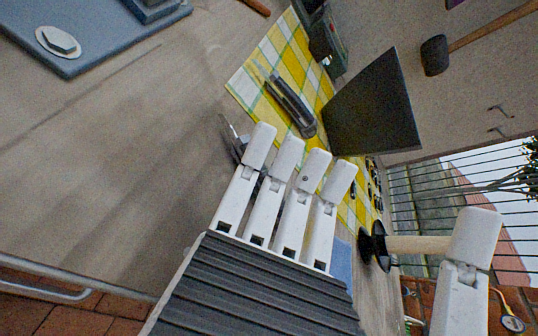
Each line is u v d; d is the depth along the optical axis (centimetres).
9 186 9.8
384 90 34.2
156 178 15.1
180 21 20.2
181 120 17.8
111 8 14.5
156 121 16.1
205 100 20.5
